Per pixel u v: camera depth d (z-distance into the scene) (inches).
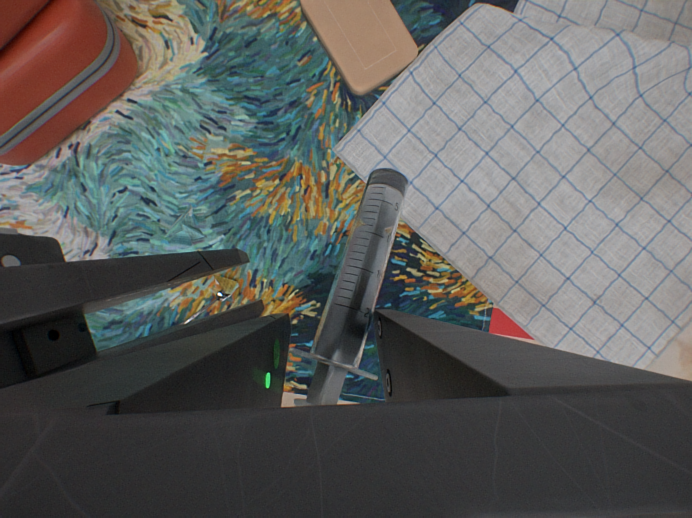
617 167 12.13
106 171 12.07
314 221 12.14
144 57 11.98
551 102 12.04
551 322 12.24
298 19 11.97
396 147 12.04
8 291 2.99
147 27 11.95
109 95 11.38
